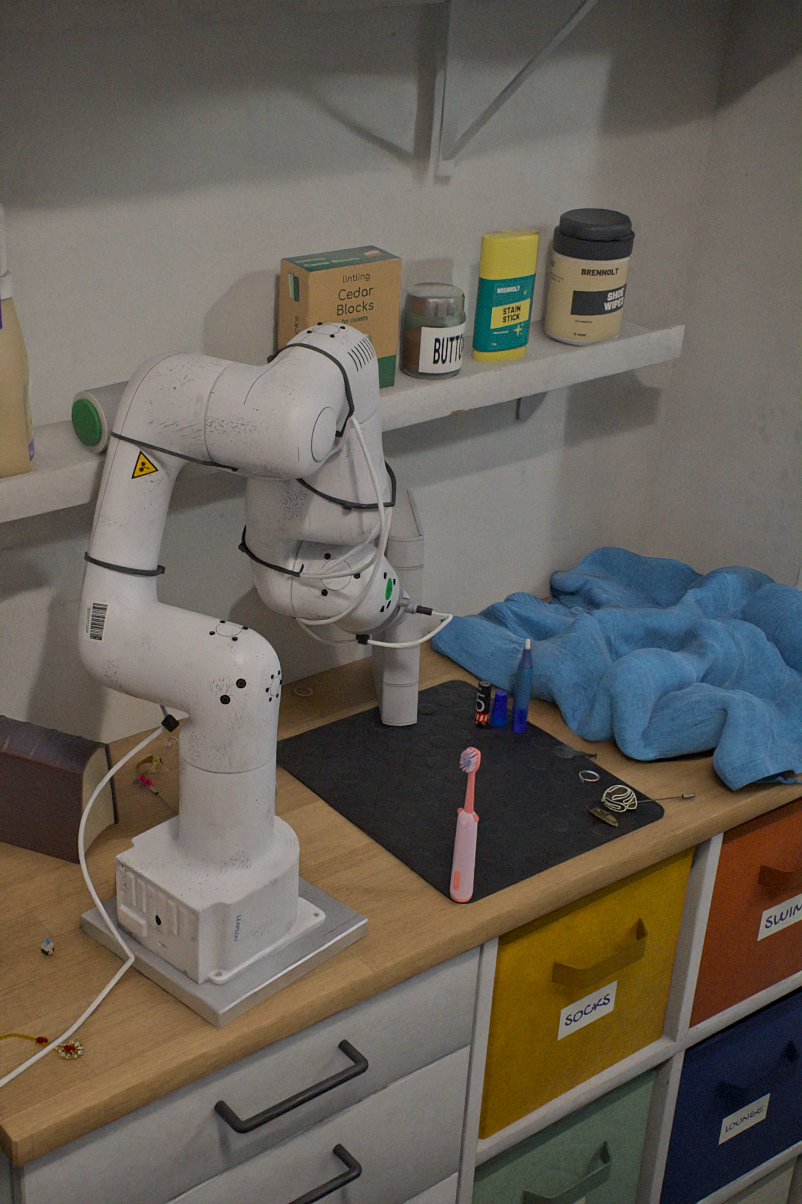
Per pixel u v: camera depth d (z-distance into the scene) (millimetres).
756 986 1887
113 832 1580
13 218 1416
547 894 1529
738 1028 1904
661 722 1711
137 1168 1357
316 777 1671
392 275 1583
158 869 1376
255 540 1456
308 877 1530
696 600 1914
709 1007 1844
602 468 2017
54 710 1662
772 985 1912
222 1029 1349
